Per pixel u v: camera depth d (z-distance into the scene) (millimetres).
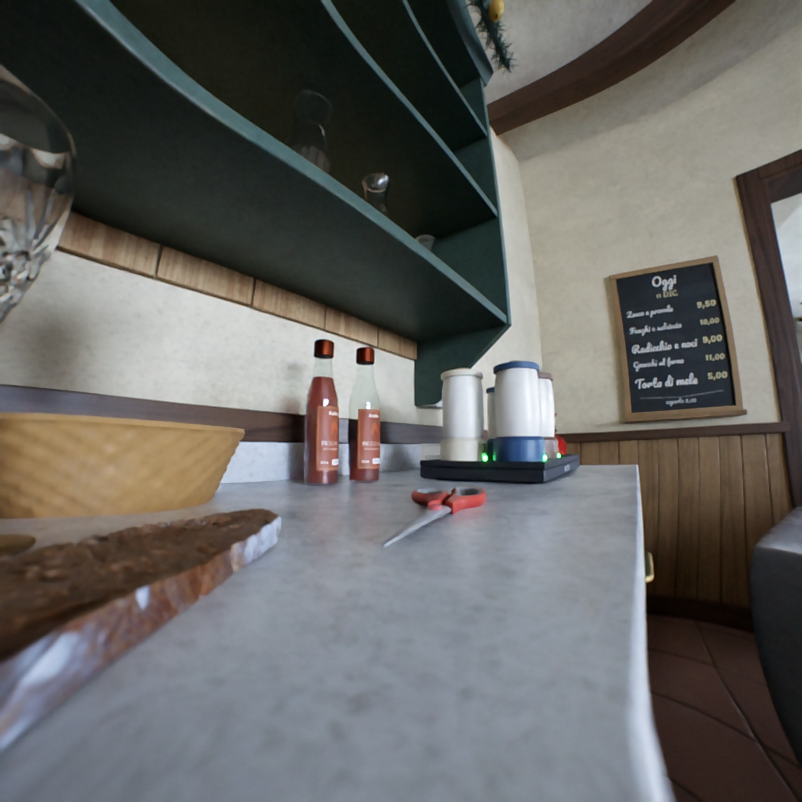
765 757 810
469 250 837
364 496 375
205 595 107
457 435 561
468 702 61
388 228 418
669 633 1302
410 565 155
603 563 141
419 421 911
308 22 353
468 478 517
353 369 724
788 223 2585
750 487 1323
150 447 218
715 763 778
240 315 517
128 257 364
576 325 1948
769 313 1324
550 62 1478
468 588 126
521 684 66
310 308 622
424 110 749
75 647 57
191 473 255
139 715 53
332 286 571
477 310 682
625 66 1362
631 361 1731
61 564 87
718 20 1350
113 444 196
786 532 651
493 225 801
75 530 160
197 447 255
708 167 1515
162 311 414
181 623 85
